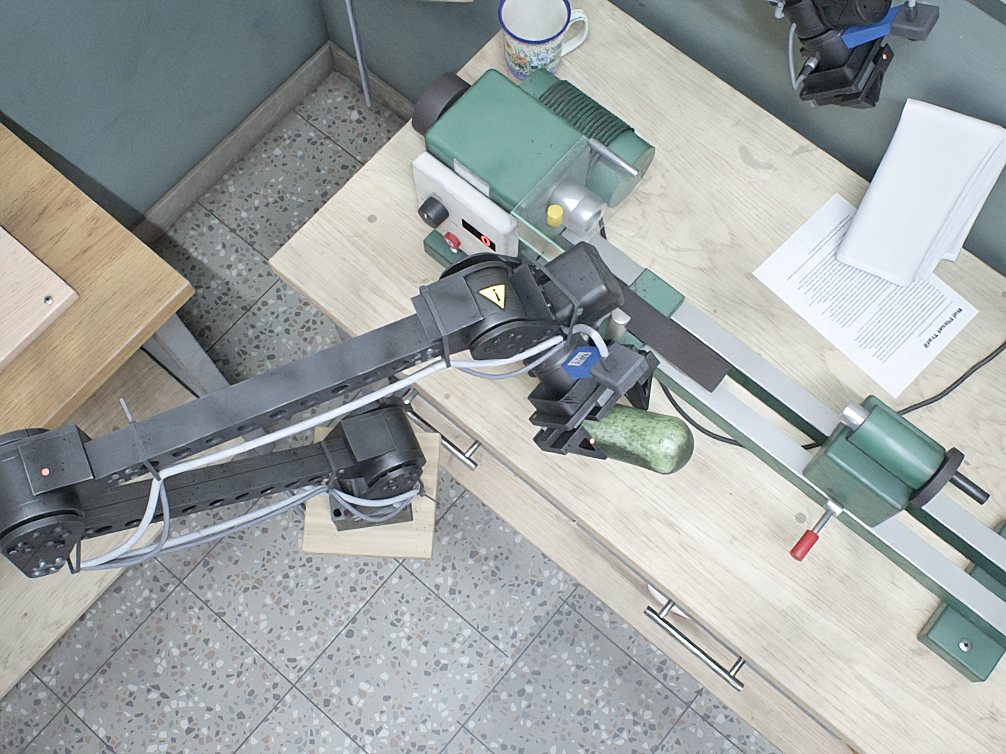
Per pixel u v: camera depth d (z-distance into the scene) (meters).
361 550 1.293
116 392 2.092
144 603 2.126
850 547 1.315
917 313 1.410
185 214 2.388
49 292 1.388
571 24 1.545
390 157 1.477
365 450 1.130
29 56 1.750
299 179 2.417
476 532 2.173
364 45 2.319
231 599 2.129
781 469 1.288
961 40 1.202
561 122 1.216
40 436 0.858
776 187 1.466
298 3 2.244
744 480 1.340
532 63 1.448
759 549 1.313
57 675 2.082
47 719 2.057
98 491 0.886
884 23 1.131
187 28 2.015
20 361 1.382
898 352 1.393
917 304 1.414
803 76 1.202
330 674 2.086
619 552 1.324
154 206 2.294
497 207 1.210
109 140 2.044
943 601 1.285
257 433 2.082
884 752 1.242
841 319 1.406
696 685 2.084
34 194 1.456
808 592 1.298
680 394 1.325
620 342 1.271
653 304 1.309
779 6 1.148
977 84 1.235
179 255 2.358
